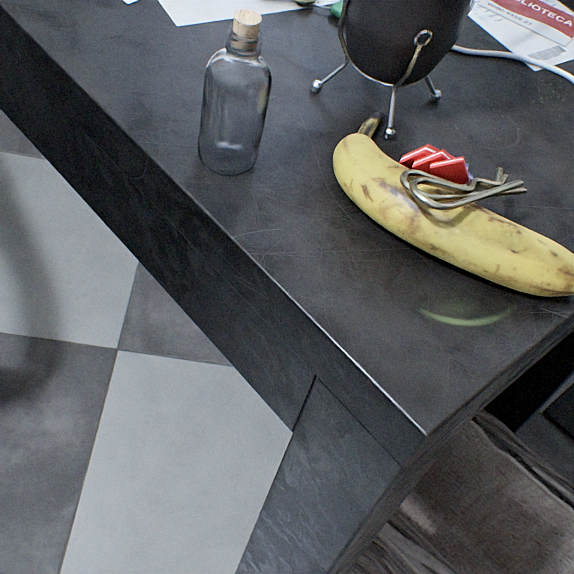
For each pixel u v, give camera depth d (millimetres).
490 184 435
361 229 450
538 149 535
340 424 431
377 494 435
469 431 971
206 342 1275
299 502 526
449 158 445
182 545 1052
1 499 1049
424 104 545
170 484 1104
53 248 1343
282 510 556
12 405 1139
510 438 955
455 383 390
